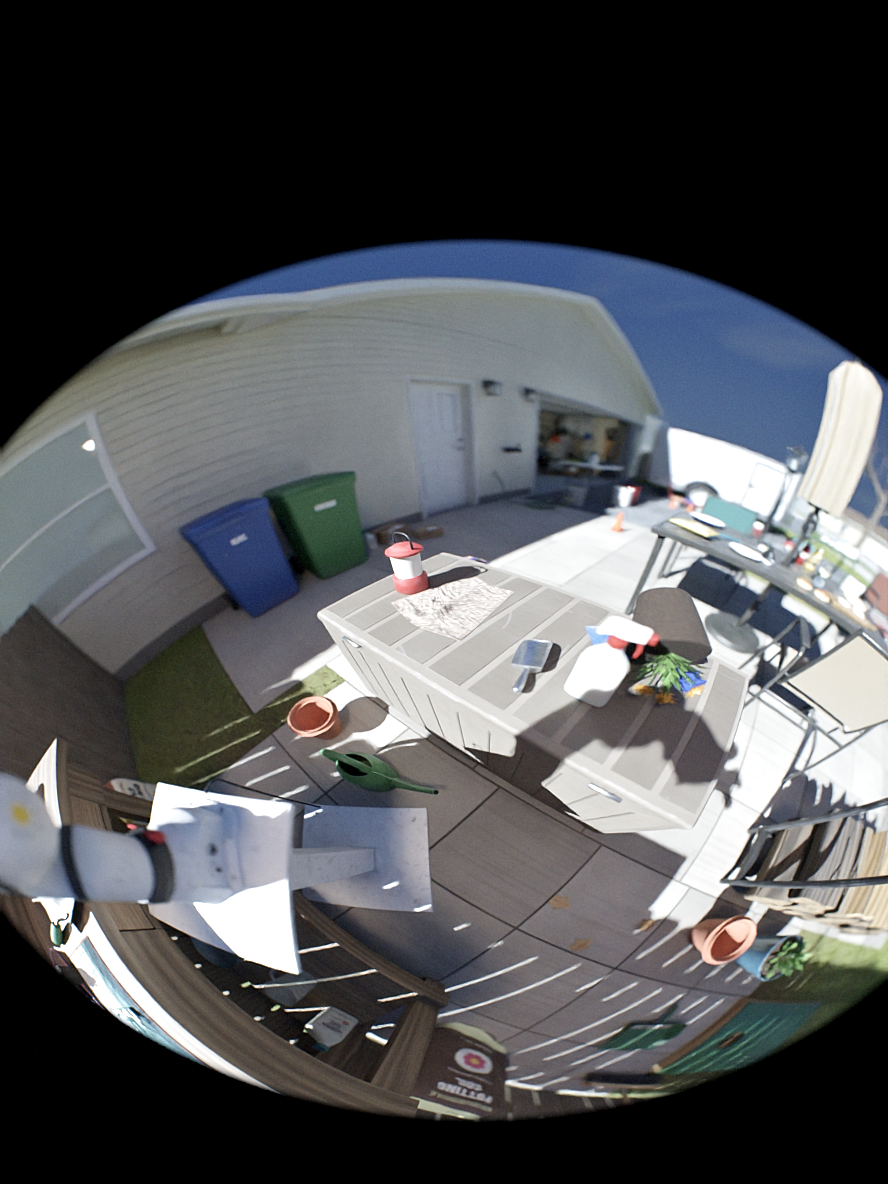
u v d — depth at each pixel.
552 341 1.298
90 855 0.084
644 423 4.346
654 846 0.853
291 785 1.047
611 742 0.571
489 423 2.318
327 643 1.602
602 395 2.779
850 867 0.289
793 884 0.370
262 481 1.450
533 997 0.442
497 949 0.619
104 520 0.691
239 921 0.209
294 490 1.301
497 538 2.501
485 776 1.092
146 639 1.494
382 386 1.270
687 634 0.493
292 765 1.109
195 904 0.208
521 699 0.651
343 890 0.760
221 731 1.208
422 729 1.231
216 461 1.046
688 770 0.515
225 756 1.117
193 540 1.046
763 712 1.207
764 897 0.442
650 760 0.538
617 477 6.047
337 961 0.436
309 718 1.192
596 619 0.826
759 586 2.141
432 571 1.021
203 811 0.299
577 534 2.607
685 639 0.490
